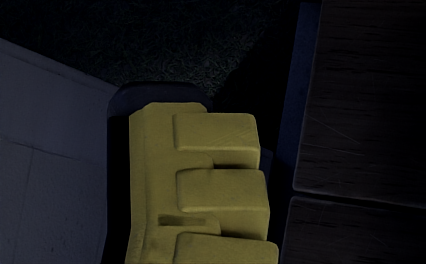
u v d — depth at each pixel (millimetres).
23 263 1020
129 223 125
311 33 1569
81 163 1089
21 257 1016
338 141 600
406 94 588
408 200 578
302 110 1555
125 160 133
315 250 595
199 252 119
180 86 142
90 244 1119
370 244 583
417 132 582
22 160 990
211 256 119
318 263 594
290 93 1567
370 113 595
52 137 1023
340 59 607
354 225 589
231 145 133
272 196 1552
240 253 119
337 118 602
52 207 1053
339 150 599
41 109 1000
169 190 127
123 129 138
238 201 126
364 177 590
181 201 125
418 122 583
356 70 602
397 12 598
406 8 596
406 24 595
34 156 1018
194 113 138
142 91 140
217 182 128
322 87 609
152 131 135
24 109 975
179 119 137
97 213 1125
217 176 129
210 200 126
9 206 980
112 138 136
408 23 594
